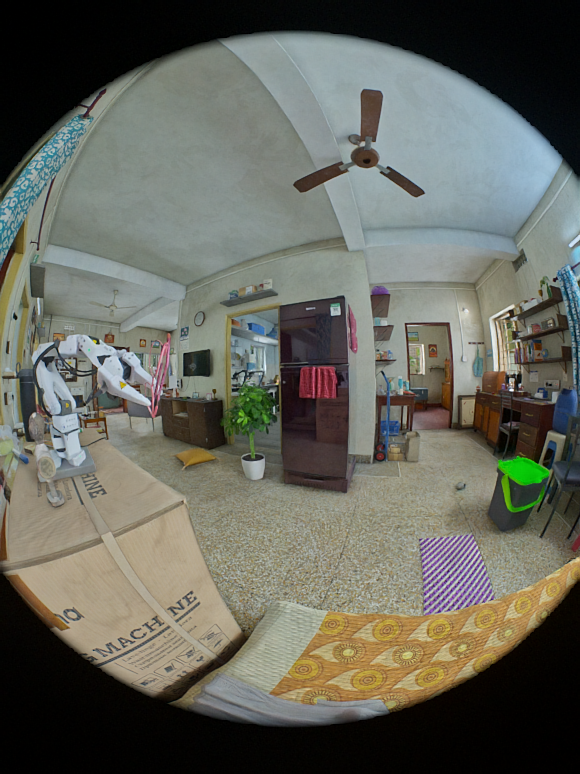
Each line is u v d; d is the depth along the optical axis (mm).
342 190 1207
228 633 213
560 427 602
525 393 1377
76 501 142
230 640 203
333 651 161
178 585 179
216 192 1365
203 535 1011
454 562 549
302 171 1193
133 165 656
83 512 131
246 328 4780
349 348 1629
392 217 1713
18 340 786
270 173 1208
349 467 1717
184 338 3444
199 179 1134
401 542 878
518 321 1603
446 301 3081
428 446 2449
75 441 217
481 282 2469
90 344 207
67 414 208
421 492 1394
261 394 1879
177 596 166
